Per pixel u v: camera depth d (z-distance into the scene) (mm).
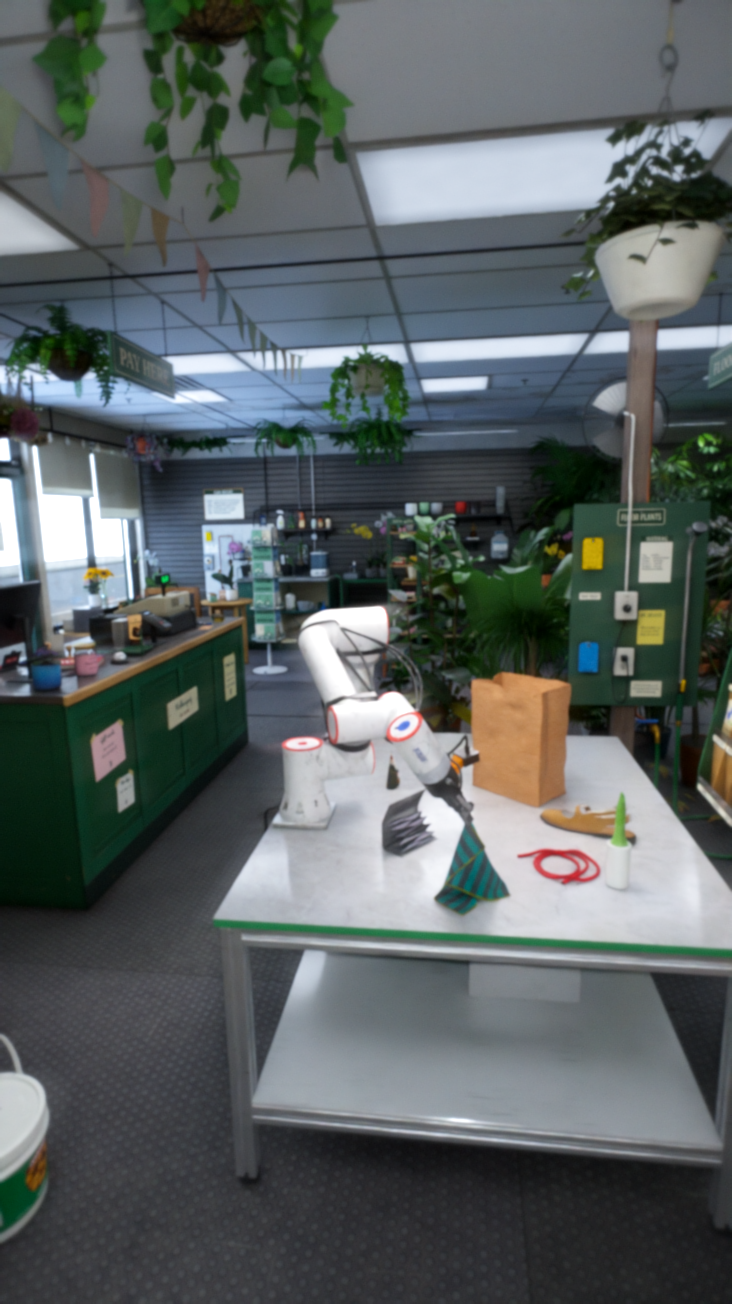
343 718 1406
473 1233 1511
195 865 3171
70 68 1032
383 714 1433
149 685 3377
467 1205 1573
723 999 2225
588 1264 1444
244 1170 1636
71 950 2552
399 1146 1725
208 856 3255
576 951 1412
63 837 2766
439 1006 1883
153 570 9034
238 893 1597
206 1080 1942
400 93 1914
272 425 6919
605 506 2931
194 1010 2224
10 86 1850
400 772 2346
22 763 2732
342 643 1747
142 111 1973
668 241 1365
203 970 2422
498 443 8173
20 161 2228
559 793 2112
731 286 3591
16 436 4449
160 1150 1727
